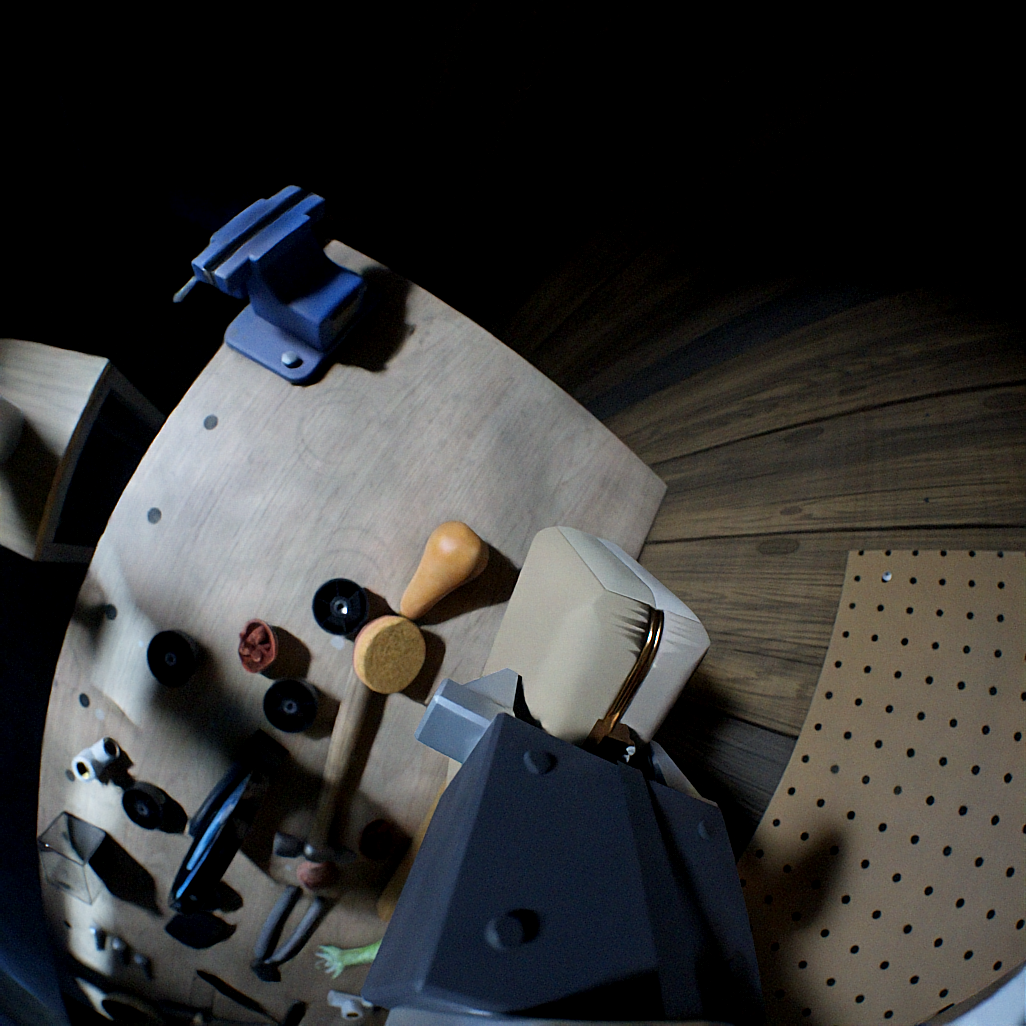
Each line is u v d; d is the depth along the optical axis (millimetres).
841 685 213
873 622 208
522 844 63
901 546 220
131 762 299
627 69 258
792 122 211
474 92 405
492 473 456
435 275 1126
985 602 126
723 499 453
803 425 376
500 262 972
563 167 576
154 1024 229
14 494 247
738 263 622
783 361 439
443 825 80
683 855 74
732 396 522
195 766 334
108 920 249
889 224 248
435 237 947
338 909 401
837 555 279
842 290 352
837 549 281
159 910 293
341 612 376
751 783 257
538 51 262
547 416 480
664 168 478
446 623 445
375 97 432
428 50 280
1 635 645
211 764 342
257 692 365
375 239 1018
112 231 609
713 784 286
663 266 750
